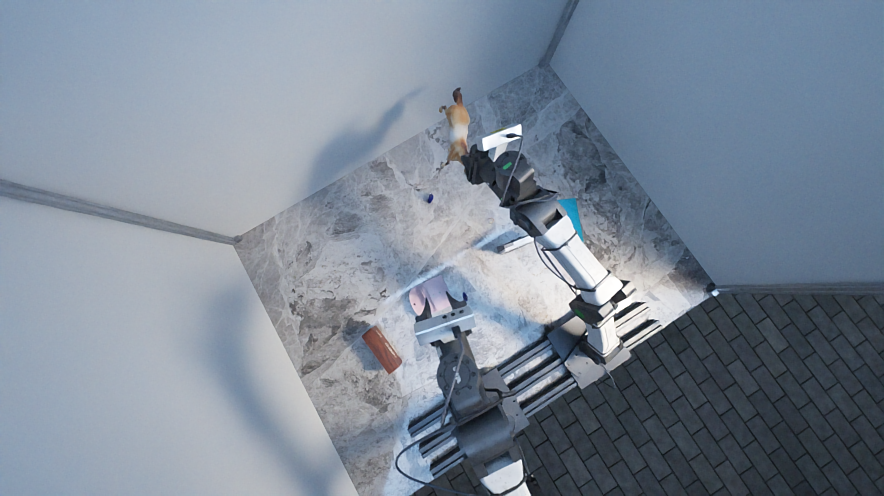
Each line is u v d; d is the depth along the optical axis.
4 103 0.405
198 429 0.570
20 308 0.432
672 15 0.682
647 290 0.979
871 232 0.582
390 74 0.746
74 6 0.362
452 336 0.440
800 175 0.632
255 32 0.495
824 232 0.647
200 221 0.849
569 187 1.037
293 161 0.838
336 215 1.038
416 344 0.967
